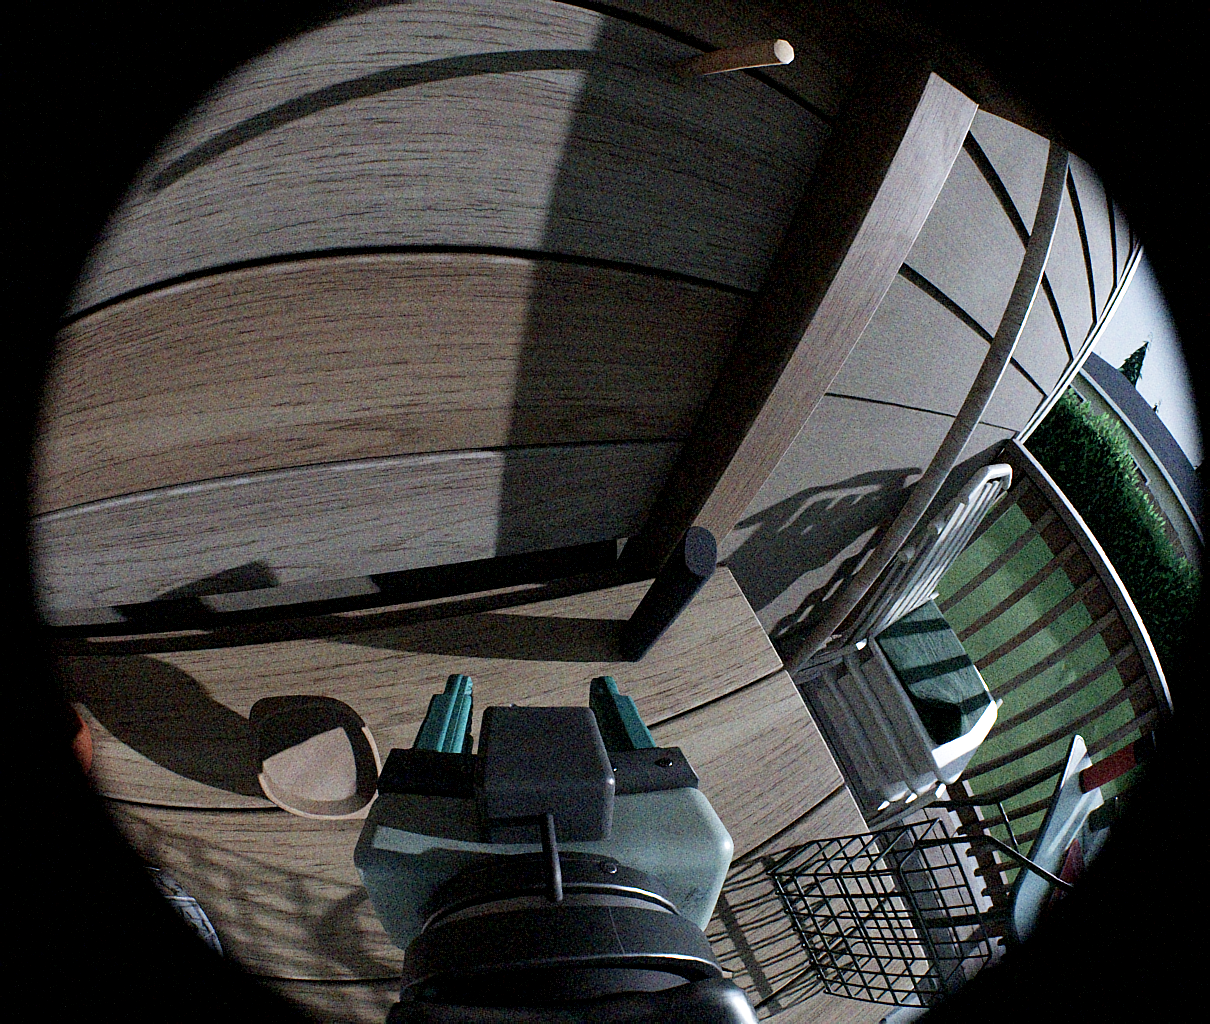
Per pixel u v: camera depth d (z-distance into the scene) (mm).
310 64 61
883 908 130
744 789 266
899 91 104
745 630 366
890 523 917
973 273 307
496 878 62
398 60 77
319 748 178
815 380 248
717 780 268
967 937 665
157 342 105
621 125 130
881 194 146
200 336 119
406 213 130
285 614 331
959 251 277
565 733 98
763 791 267
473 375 207
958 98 95
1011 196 221
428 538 291
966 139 178
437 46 79
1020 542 889
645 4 83
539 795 77
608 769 84
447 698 161
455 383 206
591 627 328
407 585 377
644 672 314
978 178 212
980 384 306
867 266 183
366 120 92
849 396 420
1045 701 769
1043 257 205
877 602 825
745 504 343
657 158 147
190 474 161
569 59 99
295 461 195
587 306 200
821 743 305
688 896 78
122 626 227
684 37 102
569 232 165
